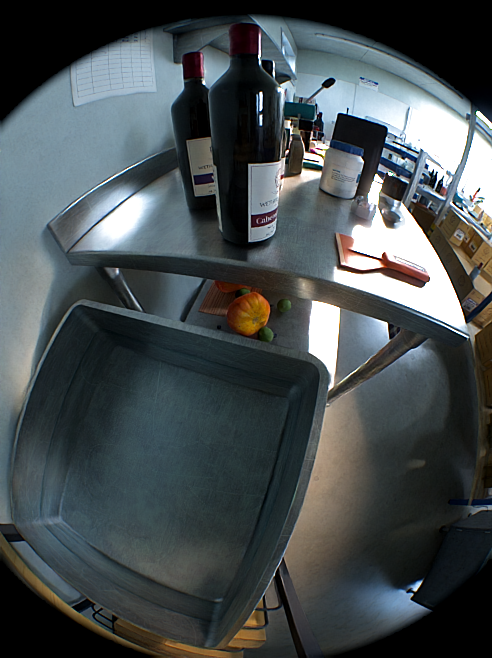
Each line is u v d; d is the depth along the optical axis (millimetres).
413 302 202
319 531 681
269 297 967
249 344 244
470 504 367
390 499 713
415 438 868
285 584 291
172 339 293
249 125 108
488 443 532
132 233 275
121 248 256
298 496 162
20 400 226
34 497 157
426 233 1700
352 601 327
